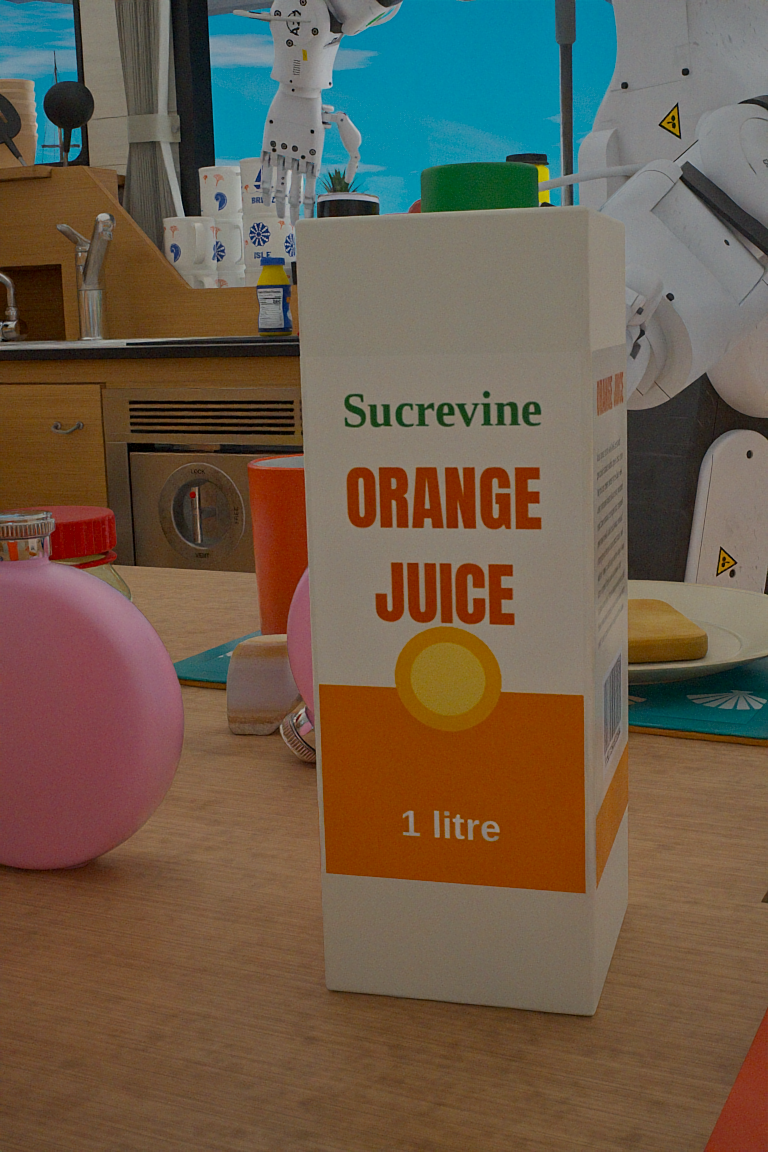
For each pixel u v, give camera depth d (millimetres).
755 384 1151
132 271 2412
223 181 2460
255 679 601
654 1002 363
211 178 2463
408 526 347
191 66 2569
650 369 709
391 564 350
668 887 435
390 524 348
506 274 331
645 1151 299
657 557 1214
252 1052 344
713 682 649
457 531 344
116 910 430
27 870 463
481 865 356
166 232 2411
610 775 375
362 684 357
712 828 482
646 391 718
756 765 546
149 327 2416
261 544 741
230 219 2471
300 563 727
